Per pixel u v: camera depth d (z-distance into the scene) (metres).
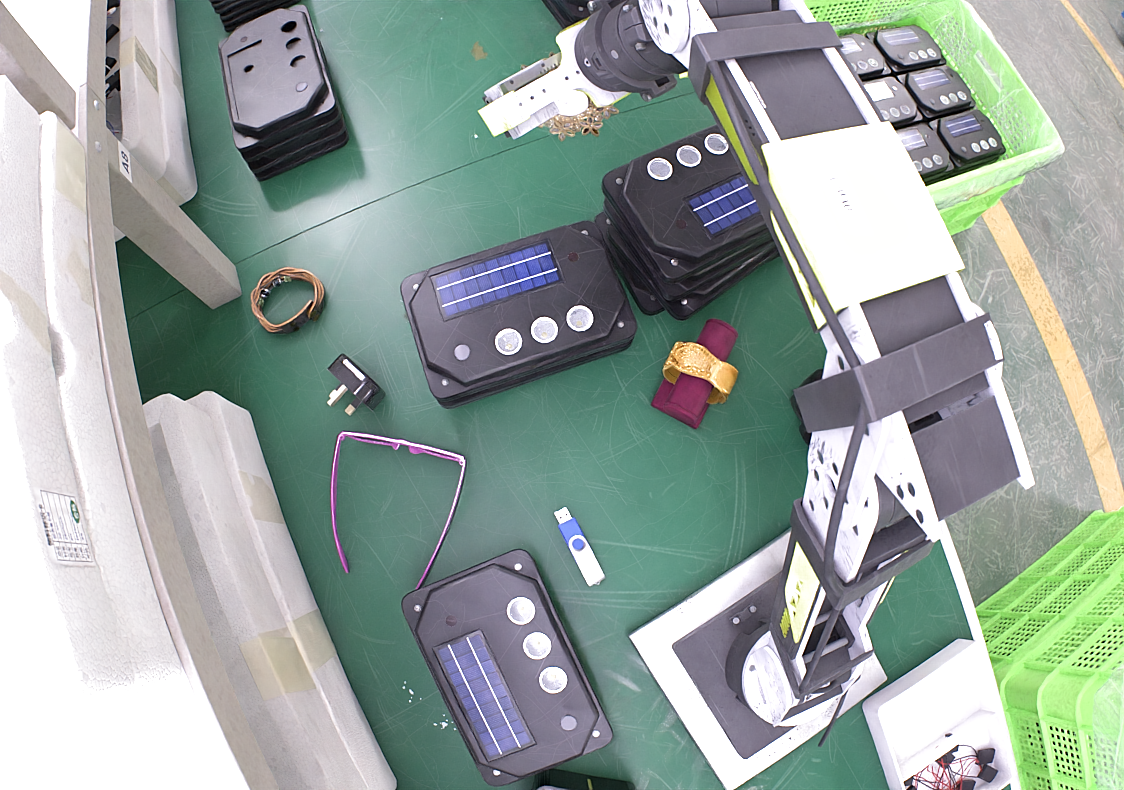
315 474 0.682
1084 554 1.241
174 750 0.295
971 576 1.399
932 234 0.266
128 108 0.596
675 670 0.634
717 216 0.614
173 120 0.706
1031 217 1.610
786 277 0.737
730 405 0.705
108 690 0.228
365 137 0.765
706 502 0.684
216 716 0.302
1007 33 1.777
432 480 0.684
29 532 0.219
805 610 0.394
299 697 0.504
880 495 0.290
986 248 1.580
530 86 0.433
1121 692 0.663
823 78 0.286
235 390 0.698
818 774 0.622
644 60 0.394
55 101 0.345
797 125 0.280
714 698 0.614
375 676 0.640
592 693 0.569
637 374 0.710
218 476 0.560
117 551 0.287
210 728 0.299
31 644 0.240
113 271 0.379
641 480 0.688
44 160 0.313
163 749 0.294
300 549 0.665
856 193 0.269
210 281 0.663
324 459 0.685
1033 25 1.802
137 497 0.324
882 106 1.264
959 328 0.254
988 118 1.277
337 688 0.593
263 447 0.686
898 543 0.333
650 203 0.616
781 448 0.697
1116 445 1.473
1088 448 1.469
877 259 0.262
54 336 0.297
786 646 0.455
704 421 0.701
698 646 0.625
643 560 0.671
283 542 0.635
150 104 0.641
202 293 0.676
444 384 0.622
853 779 0.620
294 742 0.474
